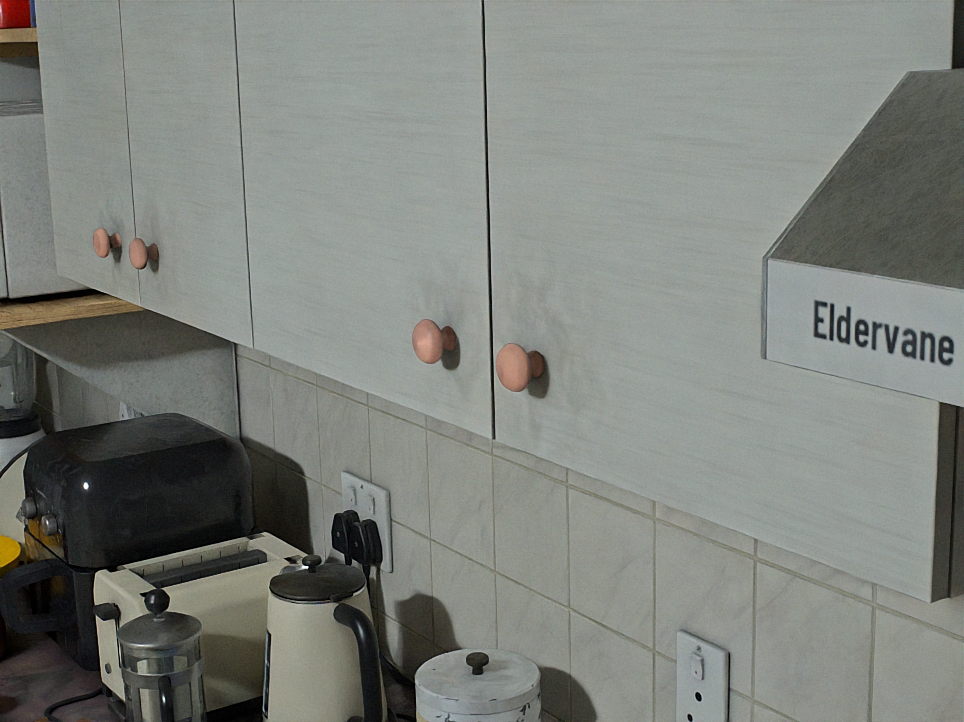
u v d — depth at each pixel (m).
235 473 2.149
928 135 0.722
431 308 1.289
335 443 2.193
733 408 0.990
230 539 2.157
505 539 1.849
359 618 1.782
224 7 1.544
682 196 1.002
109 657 1.999
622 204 1.055
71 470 2.065
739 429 0.988
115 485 2.054
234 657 1.964
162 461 2.099
